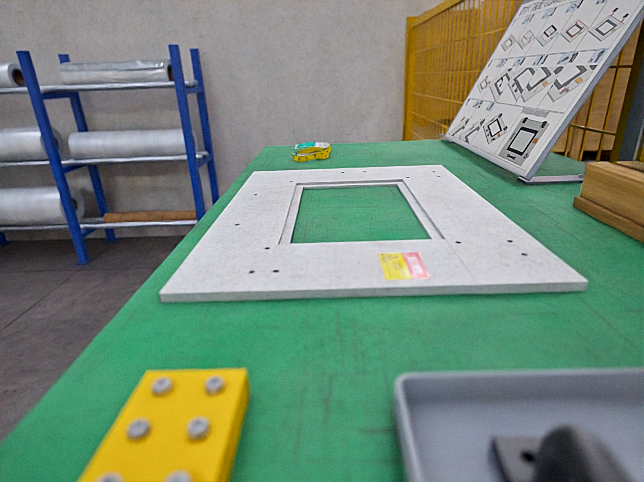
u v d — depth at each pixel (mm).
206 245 390
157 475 155
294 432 191
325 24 2223
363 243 380
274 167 757
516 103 689
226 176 2557
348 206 515
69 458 182
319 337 259
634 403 194
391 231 428
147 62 2072
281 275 325
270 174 667
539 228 419
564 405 195
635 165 439
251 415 201
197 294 305
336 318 279
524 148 604
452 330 261
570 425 128
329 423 195
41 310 1870
